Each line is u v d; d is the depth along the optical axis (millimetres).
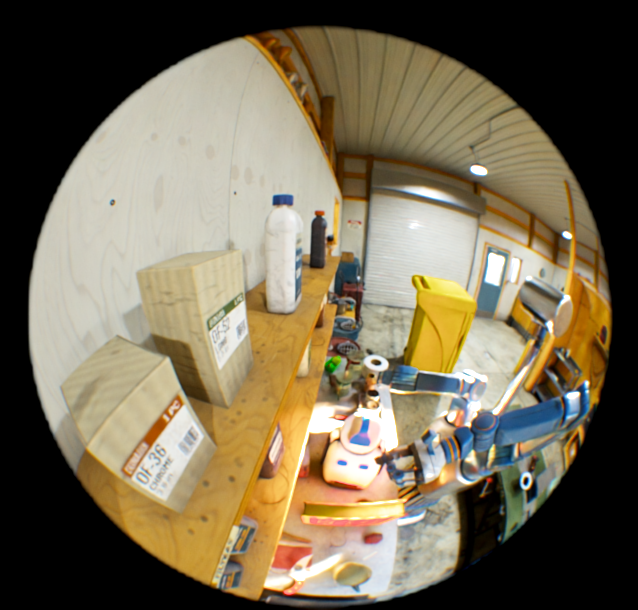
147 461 63
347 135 2592
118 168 92
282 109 435
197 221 286
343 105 1565
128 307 177
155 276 130
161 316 147
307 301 475
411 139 2243
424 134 1935
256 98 281
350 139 2779
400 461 1454
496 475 742
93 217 89
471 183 3263
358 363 1204
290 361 275
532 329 3230
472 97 516
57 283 56
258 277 593
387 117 1728
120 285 159
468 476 401
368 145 2962
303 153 793
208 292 149
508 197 2943
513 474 585
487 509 561
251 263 533
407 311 4654
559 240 2610
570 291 1085
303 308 438
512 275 3934
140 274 131
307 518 382
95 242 105
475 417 292
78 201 53
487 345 3264
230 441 154
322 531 438
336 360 1309
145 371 82
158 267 134
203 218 300
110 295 144
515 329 3978
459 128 1336
